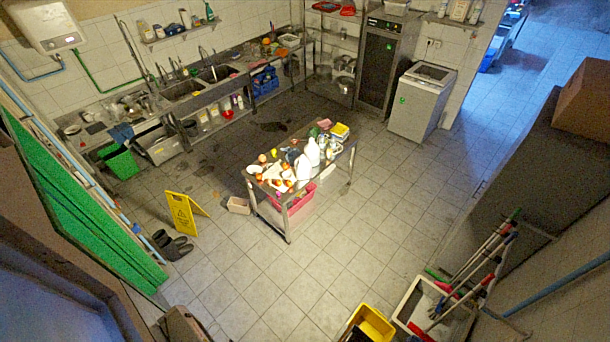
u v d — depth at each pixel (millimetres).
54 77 3057
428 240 2947
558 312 1209
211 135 4371
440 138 4107
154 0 3416
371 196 3393
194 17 3782
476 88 5050
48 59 2950
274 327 2418
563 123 1476
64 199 1683
